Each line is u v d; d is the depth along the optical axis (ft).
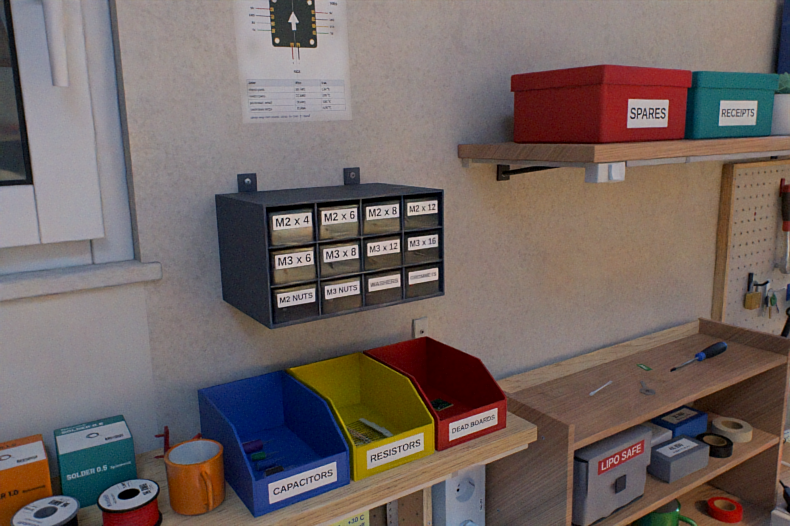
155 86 2.281
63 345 2.241
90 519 2.019
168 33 2.279
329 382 2.709
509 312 3.424
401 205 2.357
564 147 2.508
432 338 3.157
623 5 3.560
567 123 2.674
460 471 2.407
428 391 2.920
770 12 4.378
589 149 2.409
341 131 2.714
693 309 4.396
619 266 3.882
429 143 2.974
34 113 2.101
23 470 1.958
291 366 2.748
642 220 3.939
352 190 2.476
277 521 1.989
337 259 2.235
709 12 4.001
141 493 1.967
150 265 2.327
